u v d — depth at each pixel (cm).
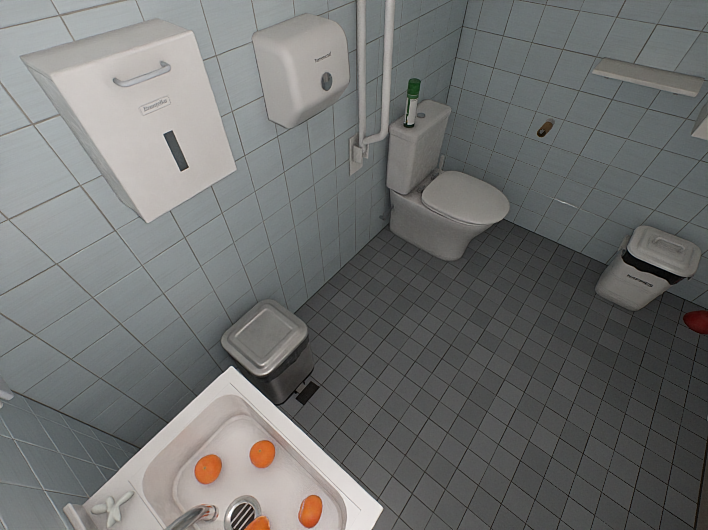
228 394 88.4
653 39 148.9
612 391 172.4
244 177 121.1
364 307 202.8
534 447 156.9
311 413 166.1
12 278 82.1
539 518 141.2
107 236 94.2
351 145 160.4
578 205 209.7
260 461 86.7
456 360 182.4
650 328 193.8
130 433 141.0
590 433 160.7
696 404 168.8
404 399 170.1
